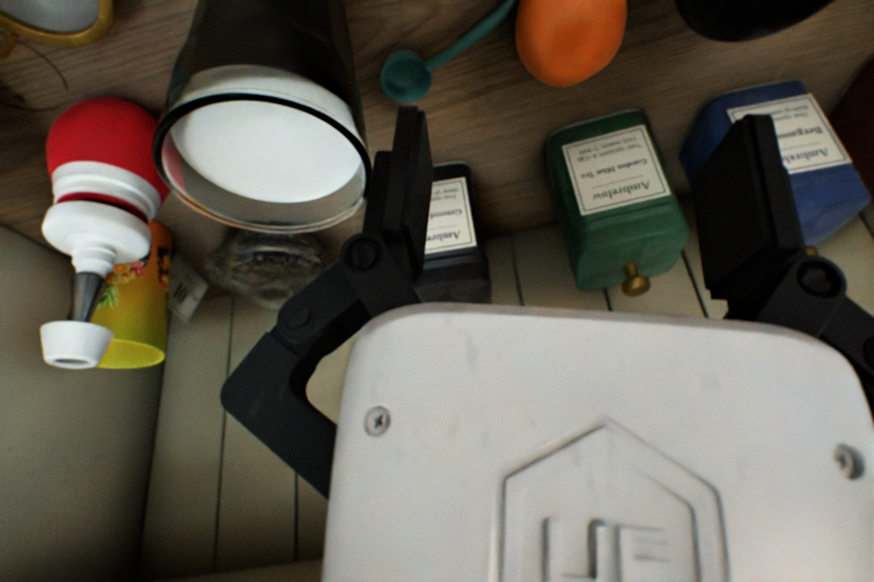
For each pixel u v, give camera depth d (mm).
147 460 528
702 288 482
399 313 91
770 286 107
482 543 74
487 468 78
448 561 74
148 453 531
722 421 78
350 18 289
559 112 385
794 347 83
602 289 503
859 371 101
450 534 75
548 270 523
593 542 74
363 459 81
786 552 71
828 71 384
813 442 77
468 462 79
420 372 85
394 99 330
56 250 466
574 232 369
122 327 382
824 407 79
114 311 384
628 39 329
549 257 529
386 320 90
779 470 75
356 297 113
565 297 507
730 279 122
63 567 416
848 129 409
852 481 75
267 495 488
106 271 289
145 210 308
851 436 77
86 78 302
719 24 254
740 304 118
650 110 397
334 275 116
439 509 76
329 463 101
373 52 312
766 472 75
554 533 73
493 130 394
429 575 73
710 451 77
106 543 460
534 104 373
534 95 365
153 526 500
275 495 487
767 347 83
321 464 101
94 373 482
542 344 85
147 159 305
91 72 299
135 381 532
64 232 278
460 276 374
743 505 74
